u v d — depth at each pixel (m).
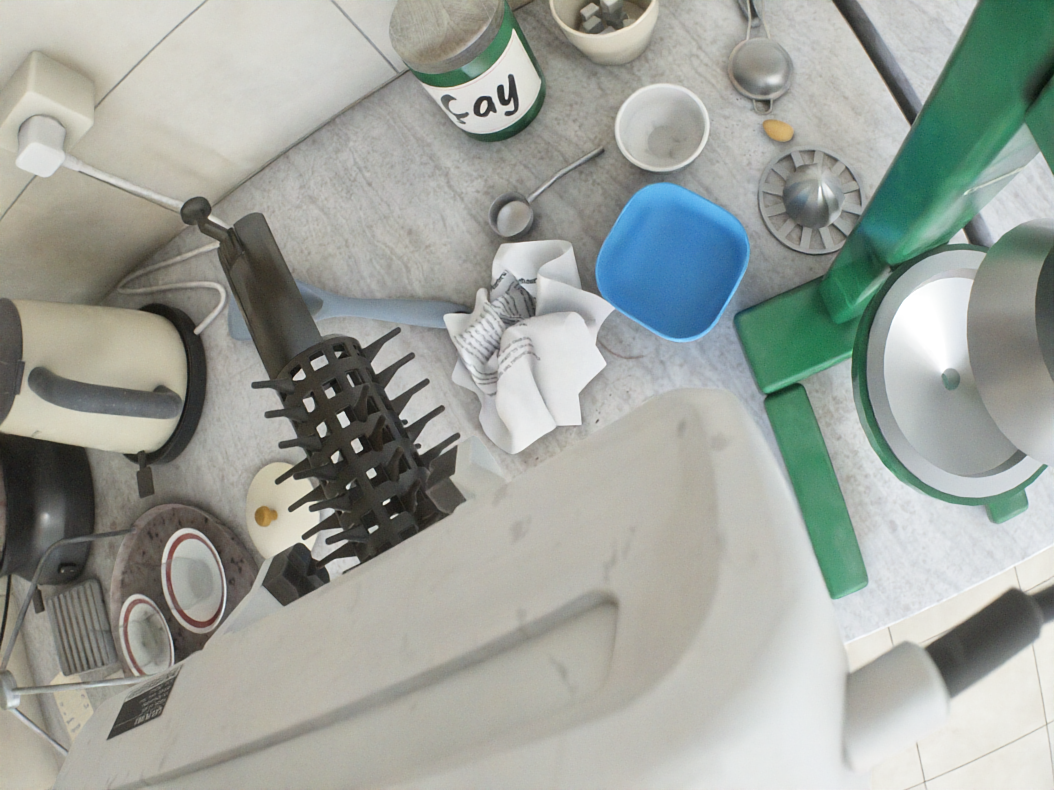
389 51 0.515
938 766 1.051
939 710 0.052
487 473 0.137
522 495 0.105
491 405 0.489
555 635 0.079
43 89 0.336
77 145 0.442
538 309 0.446
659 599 0.068
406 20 0.398
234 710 0.101
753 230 0.435
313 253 0.562
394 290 0.528
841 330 0.383
